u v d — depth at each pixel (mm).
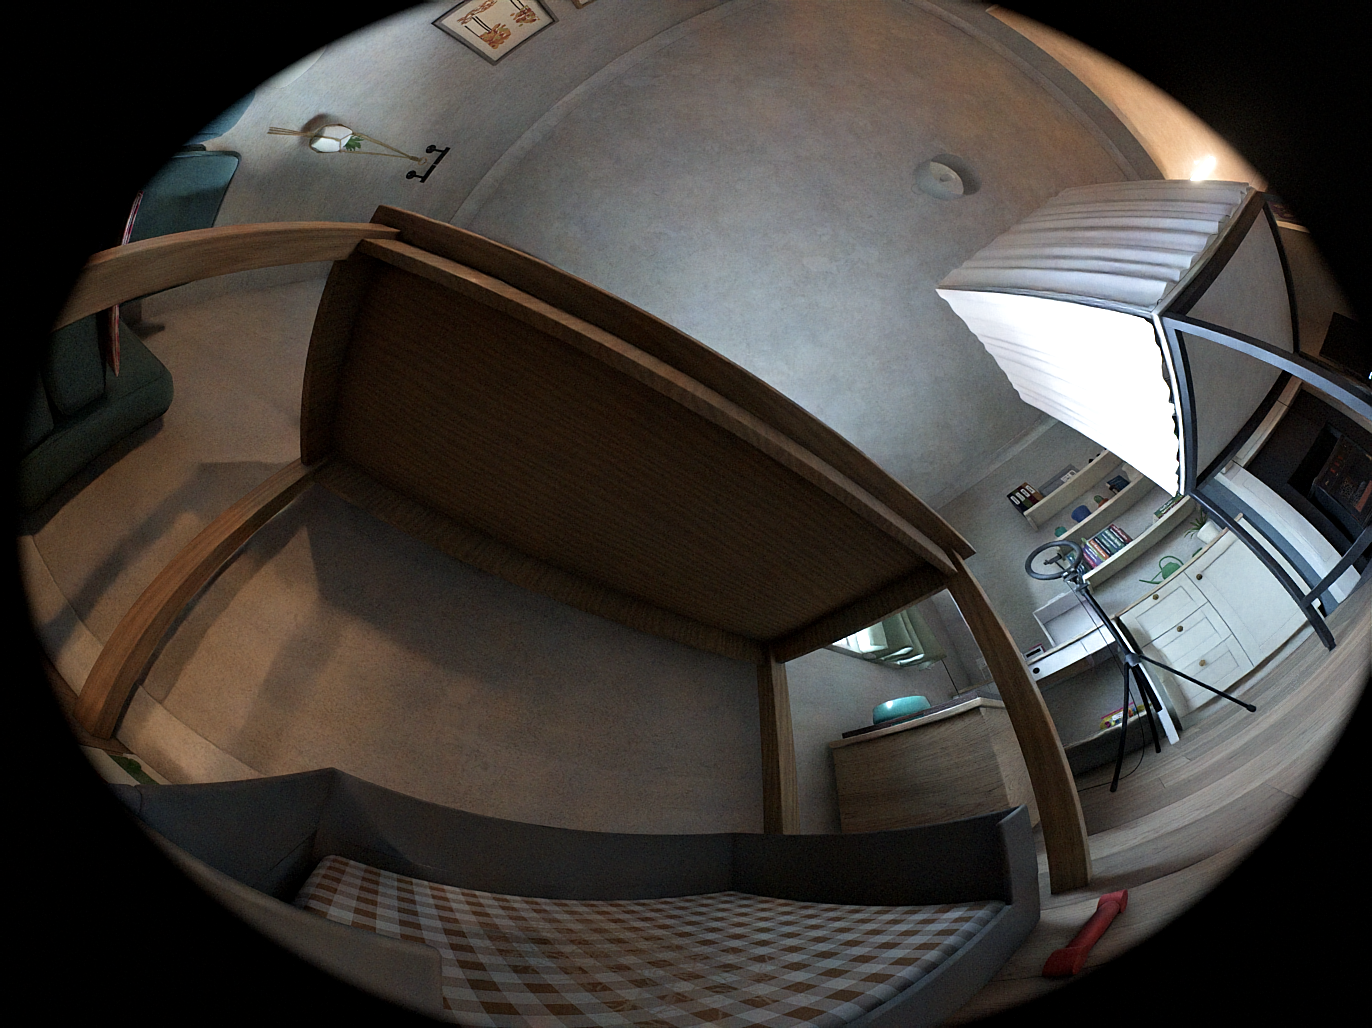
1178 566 913
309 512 464
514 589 674
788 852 328
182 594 170
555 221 1426
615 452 502
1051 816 180
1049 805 196
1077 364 751
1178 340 302
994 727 522
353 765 252
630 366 351
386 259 232
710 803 518
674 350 401
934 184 932
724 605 754
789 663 987
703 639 768
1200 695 449
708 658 838
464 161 842
